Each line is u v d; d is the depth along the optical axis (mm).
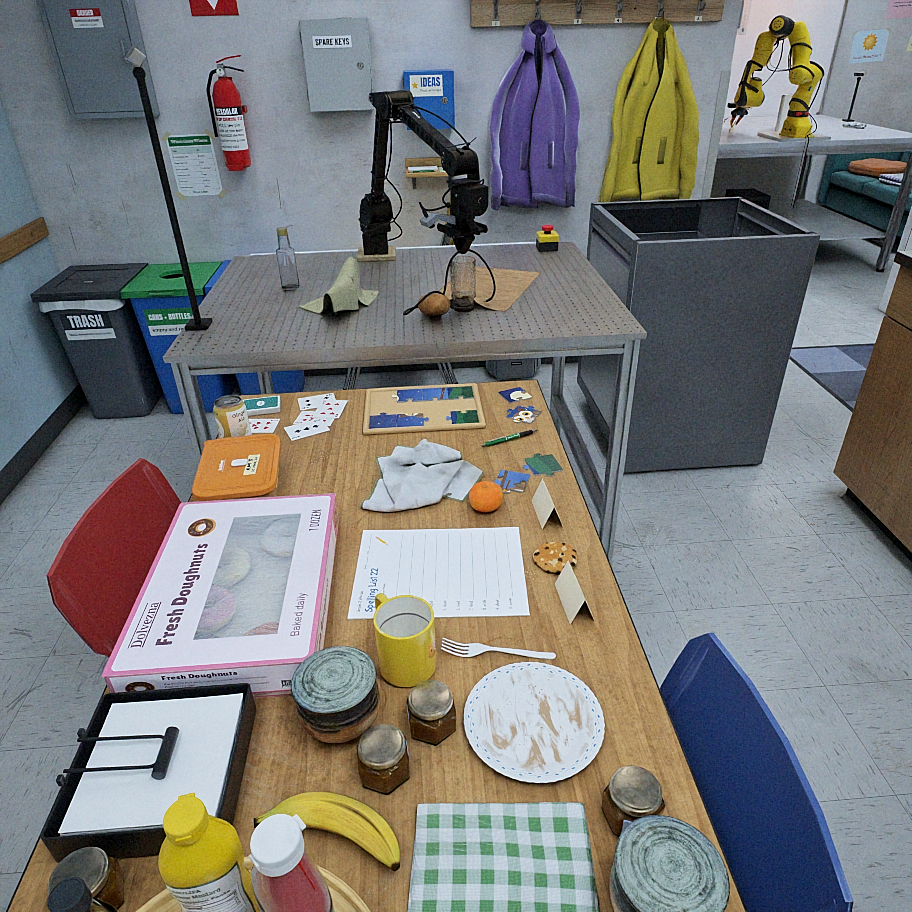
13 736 1734
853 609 2043
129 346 2978
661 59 2821
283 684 908
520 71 2773
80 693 1842
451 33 2755
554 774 805
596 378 2782
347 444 1482
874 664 1868
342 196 3053
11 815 1558
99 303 2824
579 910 690
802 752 1649
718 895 623
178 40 2697
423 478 1327
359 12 2694
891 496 2187
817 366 3468
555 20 2741
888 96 5561
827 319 4005
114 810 751
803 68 4084
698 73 2899
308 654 898
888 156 5657
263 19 2682
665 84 2788
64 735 1733
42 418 2923
